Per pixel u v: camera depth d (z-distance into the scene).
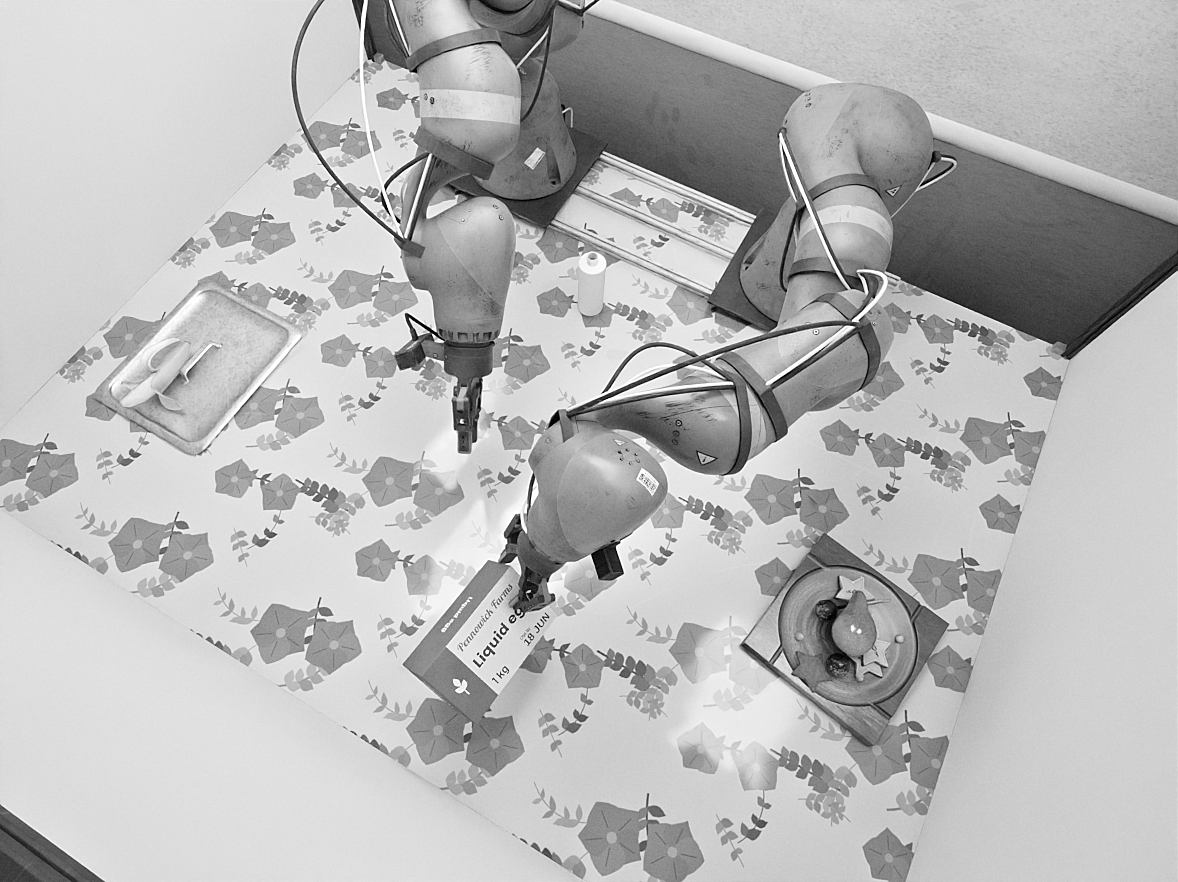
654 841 1.118
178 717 0.564
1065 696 0.946
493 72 0.940
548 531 0.893
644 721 1.189
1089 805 0.806
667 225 1.594
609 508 0.807
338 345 1.470
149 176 1.415
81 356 1.447
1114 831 0.752
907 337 1.508
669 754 1.169
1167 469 0.977
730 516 1.338
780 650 1.219
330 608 1.253
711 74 1.659
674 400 0.899
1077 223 1.547
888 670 1.213
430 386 1.436
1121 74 1.283
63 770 0.330
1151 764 0.749
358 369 1.448
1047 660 1.028
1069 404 1.386
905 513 1.348
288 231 1.586
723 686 1.214
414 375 1.445
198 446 1.365
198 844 0.340
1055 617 1.063
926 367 1.479
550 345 1.481
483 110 0.945
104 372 1.433
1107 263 1.591
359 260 1.558
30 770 0.309
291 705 1.053
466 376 1.095
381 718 1.182
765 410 0.908
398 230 1.006
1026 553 1.253
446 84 0.933
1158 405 1.078
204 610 1.247
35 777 0.306
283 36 1.549
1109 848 0.748
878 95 1.130
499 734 1.176
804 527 1.332
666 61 1.685
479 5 1.075
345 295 1.520
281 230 1.587
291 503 1.330
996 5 1.284
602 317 1.512
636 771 1.158
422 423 1.402
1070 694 0.938
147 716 0.511
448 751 1.164
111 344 1.460
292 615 1.247
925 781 1.161
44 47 1.145
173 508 1.321
